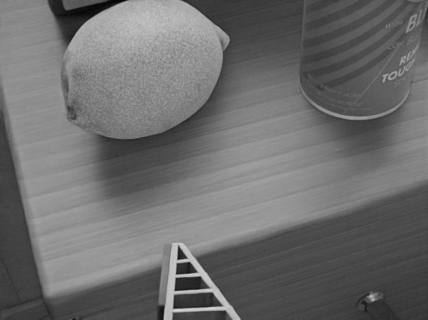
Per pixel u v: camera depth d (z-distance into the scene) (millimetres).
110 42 378
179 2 404
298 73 459
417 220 447
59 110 445
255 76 459
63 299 360
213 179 404
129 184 404
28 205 397
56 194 401
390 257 468
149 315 422
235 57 471
